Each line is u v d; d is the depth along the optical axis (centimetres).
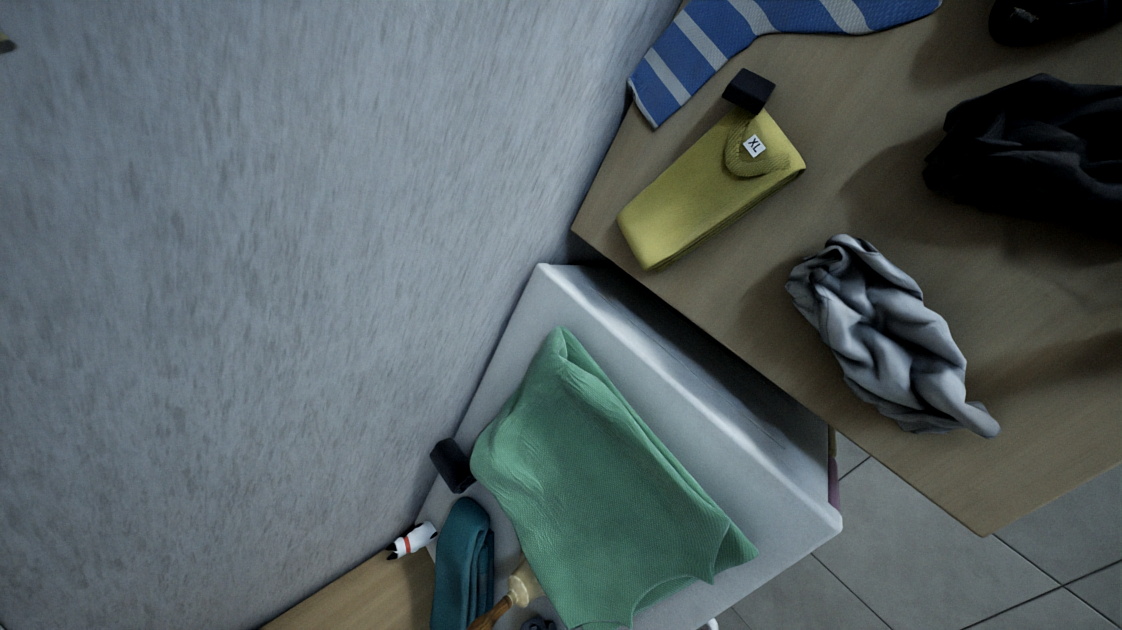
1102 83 23.1
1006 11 24.0
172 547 38.7
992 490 27.6
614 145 45.3
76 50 16.6
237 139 22.2
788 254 34.6
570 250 57.4
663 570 40.8
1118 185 20.7
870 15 29.3
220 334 28.6
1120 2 20.8
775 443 38.7
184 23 18.2
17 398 22.6
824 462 40.3
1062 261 24.7
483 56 29.4
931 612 93.5
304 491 48.5
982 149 23.3
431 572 78.7
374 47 24.1
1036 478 26.2
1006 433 26.9
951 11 26.8
